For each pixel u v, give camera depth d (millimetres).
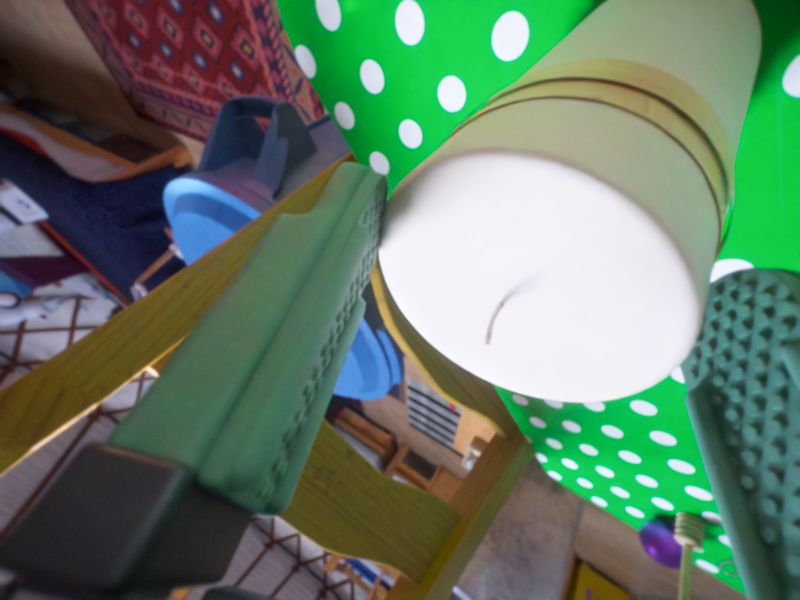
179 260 2137
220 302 51
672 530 368
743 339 76
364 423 3647
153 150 2065
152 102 1779
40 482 2943
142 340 223
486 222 71
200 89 1498
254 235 256
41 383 202
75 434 3477
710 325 85
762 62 132
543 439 412
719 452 73
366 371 639
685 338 64
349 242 63
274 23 1082
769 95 136
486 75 181
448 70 189
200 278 239
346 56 217
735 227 168
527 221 66
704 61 86
